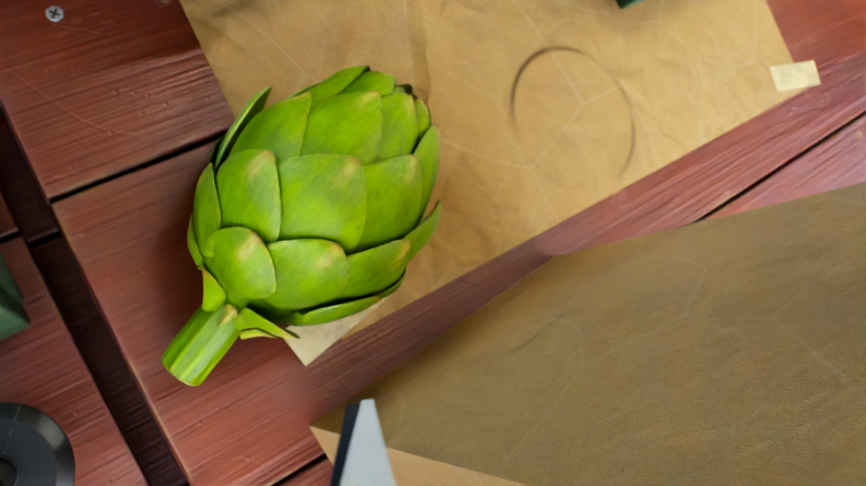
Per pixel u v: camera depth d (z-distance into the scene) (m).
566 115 0.405
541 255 0.382
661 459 0.138
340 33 0.351
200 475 0.290
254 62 0.329
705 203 0.444
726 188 0.454
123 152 0.297
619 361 0.193
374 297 0.271
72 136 0.289
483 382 0.239
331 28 0.349
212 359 0.273
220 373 0.300
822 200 0.232
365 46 0.356
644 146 0.428
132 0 0.309
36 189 0.351
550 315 0.274
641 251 0.292
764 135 0.480
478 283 0.363
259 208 0.240
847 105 0.531
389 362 0.335
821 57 0.526
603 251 0.334
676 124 0.443
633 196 0.418
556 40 0.411
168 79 0.310
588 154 0.408
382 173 0.249
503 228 0.374
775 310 0.172
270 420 0.306
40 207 0.351
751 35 0.492
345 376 0.324
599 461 0.150
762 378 0.145
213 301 0.266
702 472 0.127
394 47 0.363
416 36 0.370
